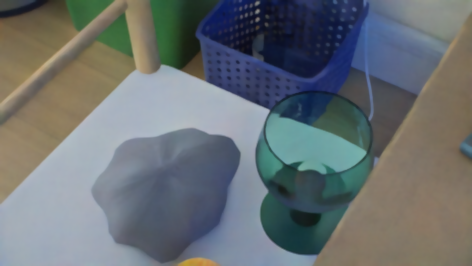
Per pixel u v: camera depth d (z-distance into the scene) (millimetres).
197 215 724
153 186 718
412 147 465
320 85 1283
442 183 447
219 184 735
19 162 1362
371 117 1446
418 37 1381
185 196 723
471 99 492
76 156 813
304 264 731
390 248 417
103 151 818
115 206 721
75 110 1446
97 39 1565
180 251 708
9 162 1362
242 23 1478
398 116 1449
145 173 726
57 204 772
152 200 710
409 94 1487
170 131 786
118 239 707
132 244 708
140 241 701
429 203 438
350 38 1304
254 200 779
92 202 775
